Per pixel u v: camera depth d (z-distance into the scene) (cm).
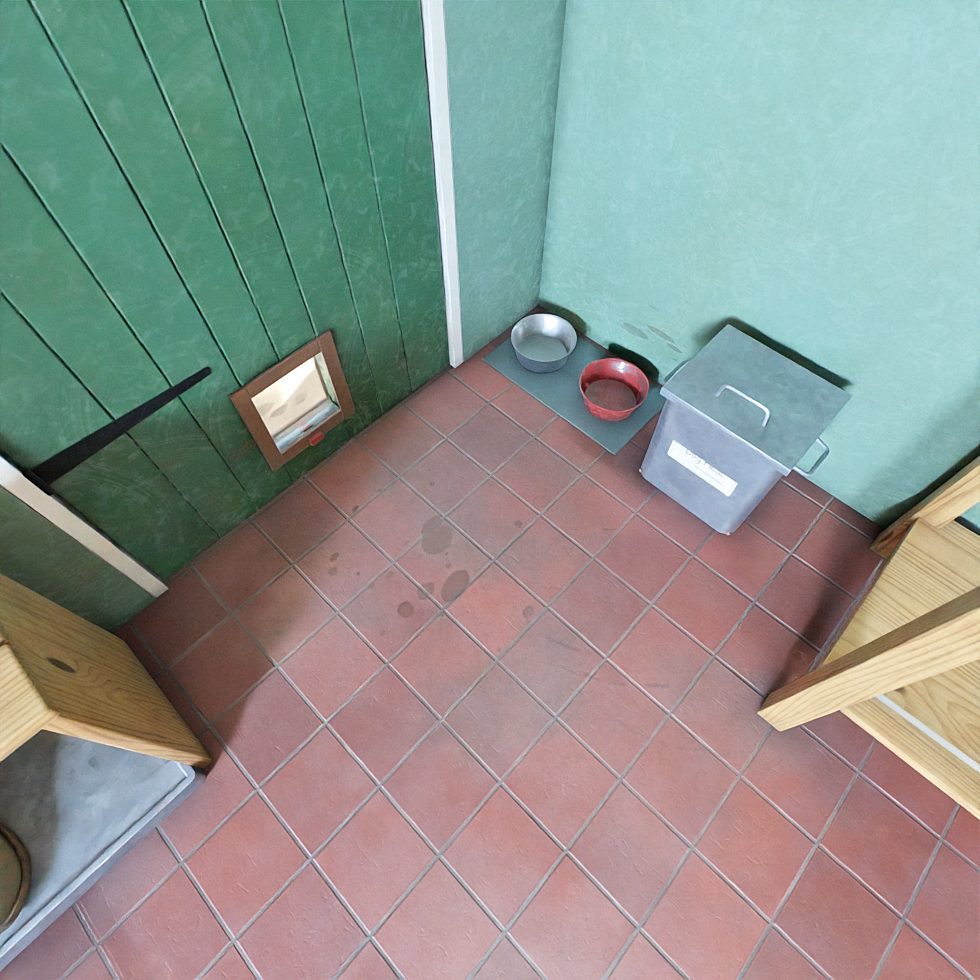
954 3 72.9
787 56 88.4
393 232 111.3
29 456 85.4
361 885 97.8
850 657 86.2
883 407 113.4
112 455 95.5
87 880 94.7
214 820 102.4
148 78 68.4
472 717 111.2
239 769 106.5
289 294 102.2
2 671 67.2
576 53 111.5
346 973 92.0
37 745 105.1
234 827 101.9
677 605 122.4
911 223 90.9
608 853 100.2
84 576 104.8
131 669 107.2
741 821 102.7
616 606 122.3
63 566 100.0
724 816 103.1
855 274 101.5
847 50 83.0
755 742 109.2
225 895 97.0
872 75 82.8
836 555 128.3
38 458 86.5
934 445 111.1
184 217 81.0
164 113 71.8
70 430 87.6
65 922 95.1
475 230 126.7
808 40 85.4
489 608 121.9
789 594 123.8
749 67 92.8
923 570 109.5
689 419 113.6
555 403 148.6
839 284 104.4
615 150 118.8
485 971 92.2
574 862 99.5
